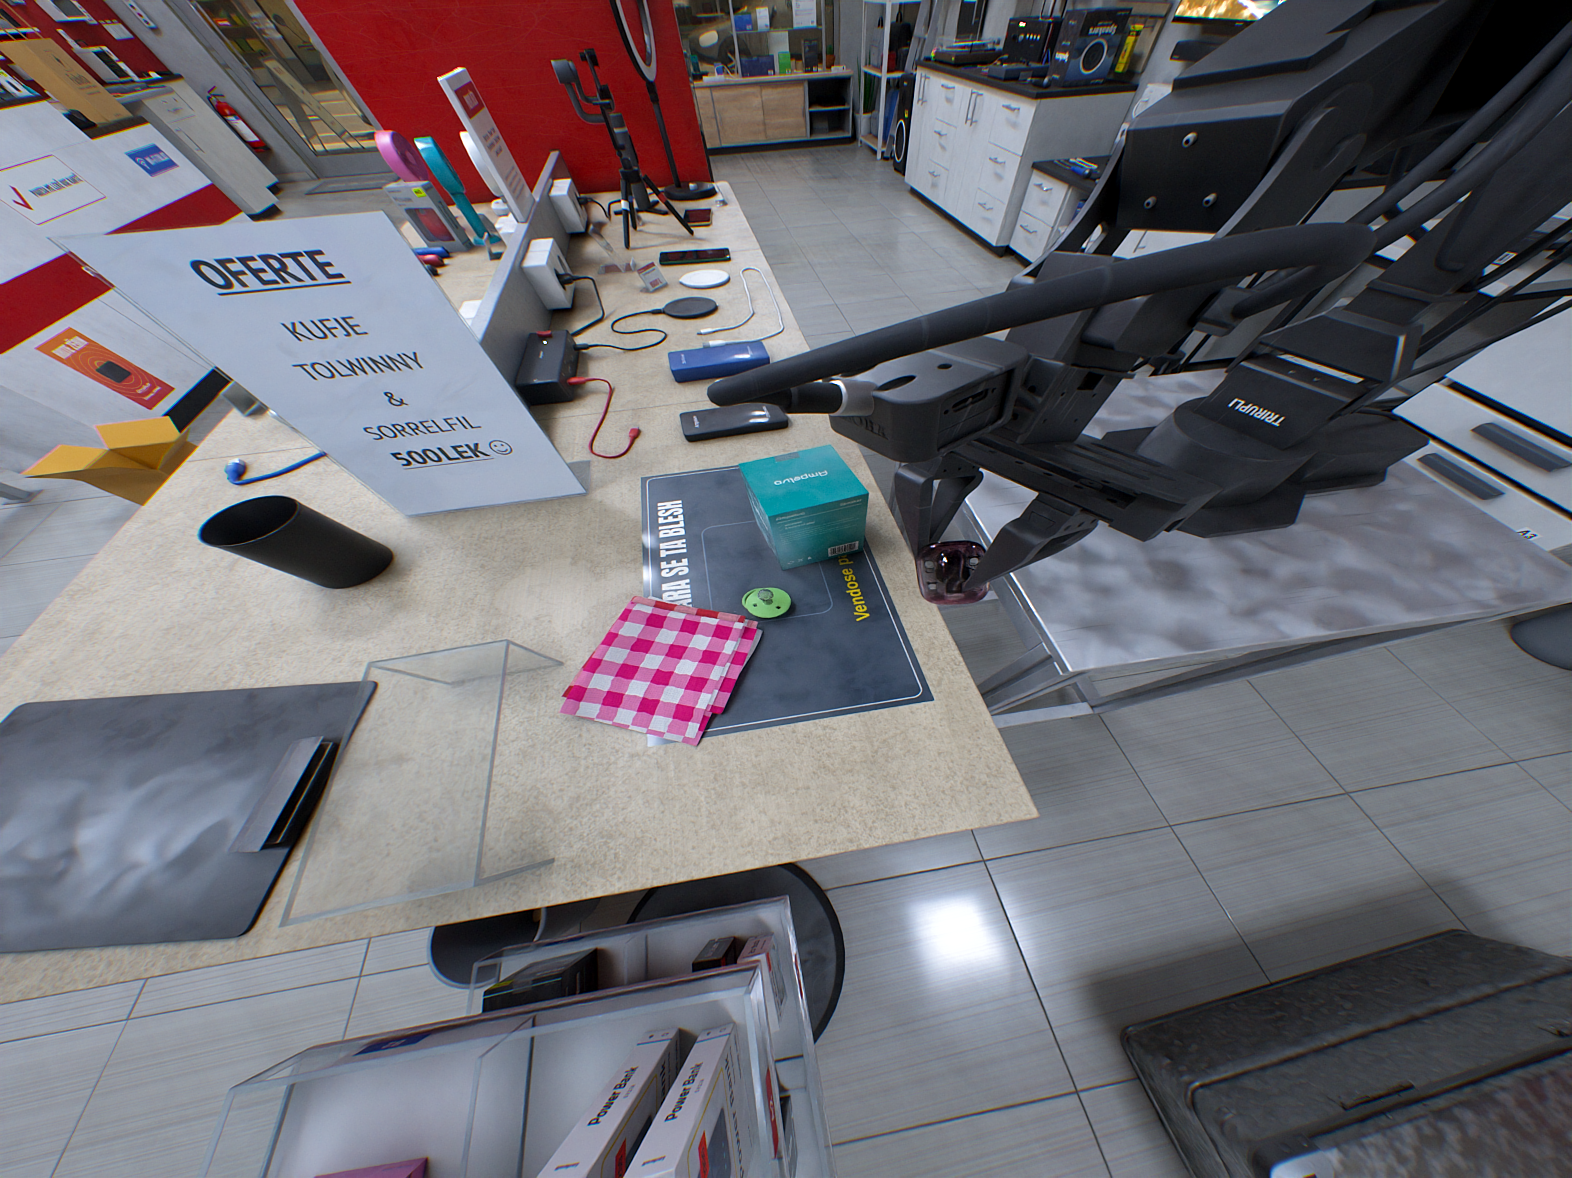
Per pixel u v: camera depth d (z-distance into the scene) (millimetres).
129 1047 885
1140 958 910
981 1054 838
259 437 640
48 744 378
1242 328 1938
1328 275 88
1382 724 1164
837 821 325
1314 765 1111
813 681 389
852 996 892
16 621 1522
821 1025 854
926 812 326
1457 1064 631
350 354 383
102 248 307
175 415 2161
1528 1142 550
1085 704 1091
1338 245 69
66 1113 835
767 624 425
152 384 2098
